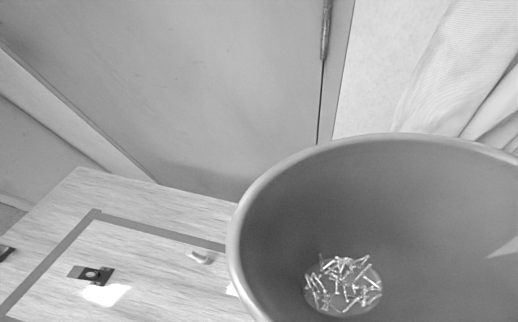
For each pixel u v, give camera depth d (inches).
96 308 15.03
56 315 14.87
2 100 24.25
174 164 27.59
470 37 7.27
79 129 26.21
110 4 11.84
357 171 7.21
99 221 17.49
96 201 18.17
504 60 7.50
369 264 15.26
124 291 15.45
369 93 12.22
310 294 14.63
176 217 17.59
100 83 17.80
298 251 11.67
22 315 14.88
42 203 18.12
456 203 7.67
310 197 7.74
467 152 6.07
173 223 17.40
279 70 12.51
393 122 11.23
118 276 15.84
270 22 10.47
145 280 15.73
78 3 12.29
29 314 14.90
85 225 17.35
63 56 16.26
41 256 16.42
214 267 16.06
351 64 11.12
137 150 26.96
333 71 11.71
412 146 6.28
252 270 5.39
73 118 24.21
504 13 6.51
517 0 6.21
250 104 15.36
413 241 10.76
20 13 13.95
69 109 22.74
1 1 13.55
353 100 12.87
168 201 18.15
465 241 8.36
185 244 16.74
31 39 15.64
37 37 15.32
